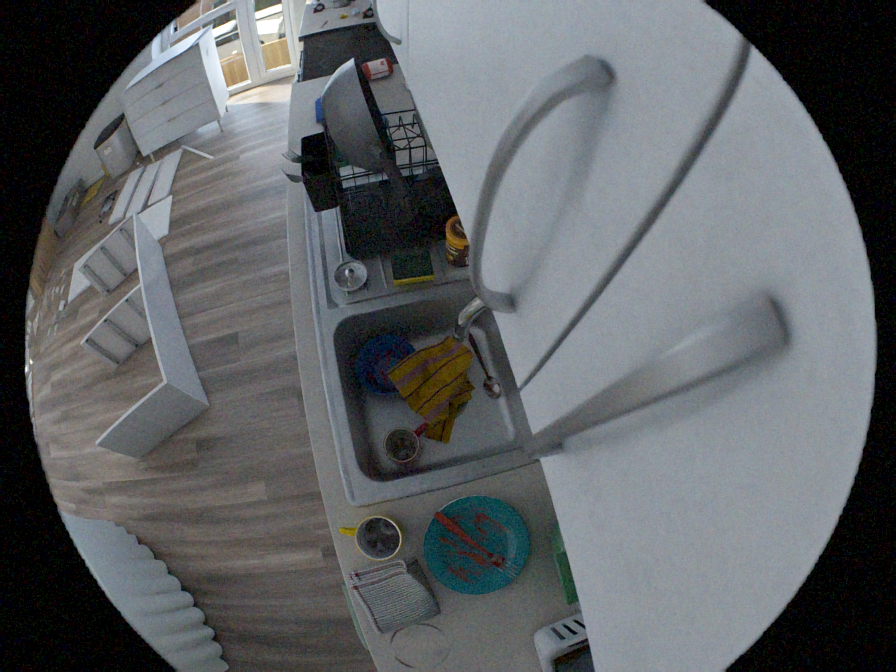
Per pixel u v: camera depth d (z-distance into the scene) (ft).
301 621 4.284
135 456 4.717
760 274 0.225
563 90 0.331
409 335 3.313
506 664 1.953
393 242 3.070
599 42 0.303
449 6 0.663
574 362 0.606
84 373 5.257
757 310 0.214
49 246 5.862
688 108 0.237
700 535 0.332
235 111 8.159
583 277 0.518
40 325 5.436
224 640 3.889
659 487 0.416
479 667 1.940
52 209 5.999
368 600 2.060
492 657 1.976
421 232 2.989
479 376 3.291
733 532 0.276
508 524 2.291
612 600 0.570
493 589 2.108
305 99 3.837
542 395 0.780
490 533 2.290
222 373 5.582
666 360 0.262
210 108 6.882
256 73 8.208
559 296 0.608
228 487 4.942
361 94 1.740
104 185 7.263
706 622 0.291
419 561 2.229
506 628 2.069
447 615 2.095
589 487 0.628
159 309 5.031
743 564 0.251
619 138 0.349
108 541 3.266
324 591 4.520
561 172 0.494
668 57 0.225
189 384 4.949
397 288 2.936
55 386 4.989
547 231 0.591
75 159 5.490
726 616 0.254
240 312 5.986
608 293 0.465
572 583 1.717
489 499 2.333
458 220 2.775
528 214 0.643
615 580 0.556
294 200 3.204
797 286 0.187
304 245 3.025
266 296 6.120
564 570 1.745
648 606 0.442
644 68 0.263
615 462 0.524
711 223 0.265
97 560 2.316
